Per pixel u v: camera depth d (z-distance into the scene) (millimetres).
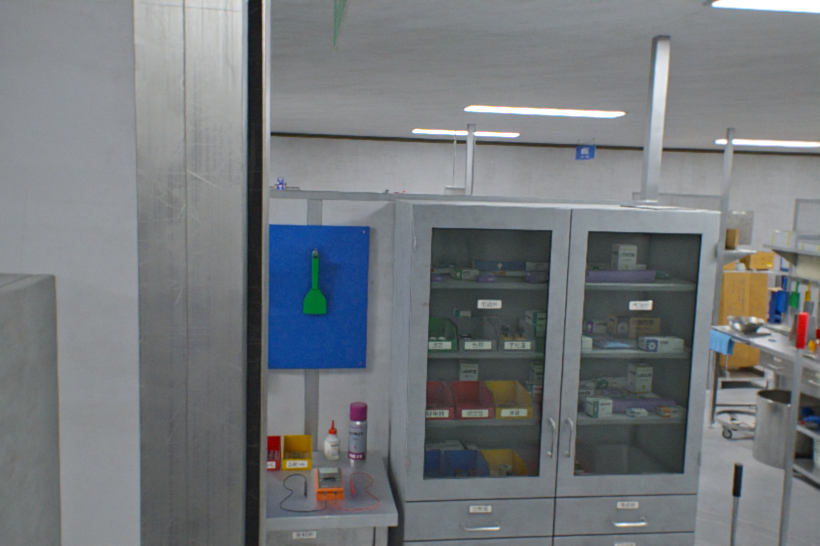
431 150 9893
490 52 3235
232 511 511
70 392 492
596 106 5280
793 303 5737
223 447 505
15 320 415
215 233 486
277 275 2673
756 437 5275
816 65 3362
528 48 3115
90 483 501
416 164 9889
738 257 7024
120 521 507
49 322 471
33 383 445
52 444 481
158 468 501
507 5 2380
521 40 2947
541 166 10133
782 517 2663
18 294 419
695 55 3177
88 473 500
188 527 508
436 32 2840
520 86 4323
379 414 2806
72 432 496
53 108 469
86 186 477
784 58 3203
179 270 486
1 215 473
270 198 2650
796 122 6107
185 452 502
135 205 483
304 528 2246
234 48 474
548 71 3725
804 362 4809
